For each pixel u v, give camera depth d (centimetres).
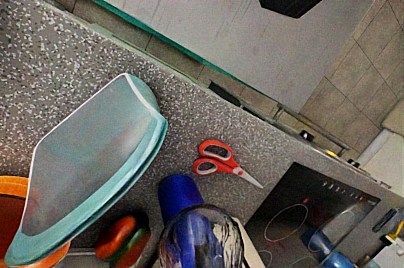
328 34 45.5
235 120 36.4
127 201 36.2
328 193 60.8
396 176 209.8
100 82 25.9
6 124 24.4
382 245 114.1
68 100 25.6
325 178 56.1
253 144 40.9
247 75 43.0
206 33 36.2
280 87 47.7
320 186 57.2
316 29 43.8
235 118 36.2
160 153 34.0
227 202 46.5
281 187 50.5
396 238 106.7
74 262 35.7
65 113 26.2
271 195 50.5
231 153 38.3
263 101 151.0
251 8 36.9
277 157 45.4
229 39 38.1
